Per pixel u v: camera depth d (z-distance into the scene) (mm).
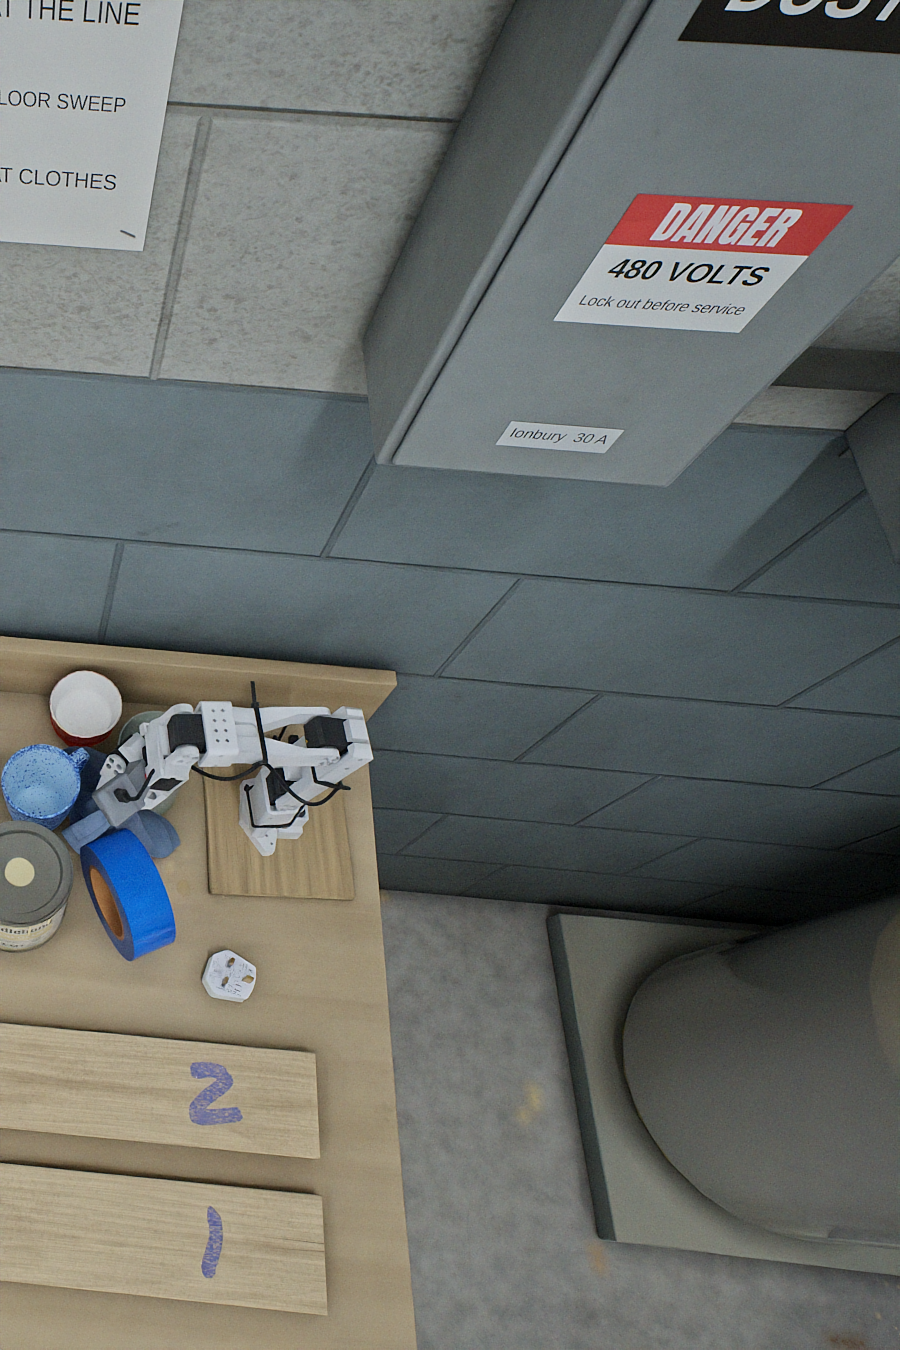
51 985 988
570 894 1721
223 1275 854
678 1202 1523
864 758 1144
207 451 776
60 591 986
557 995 1714
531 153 434
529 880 1672
